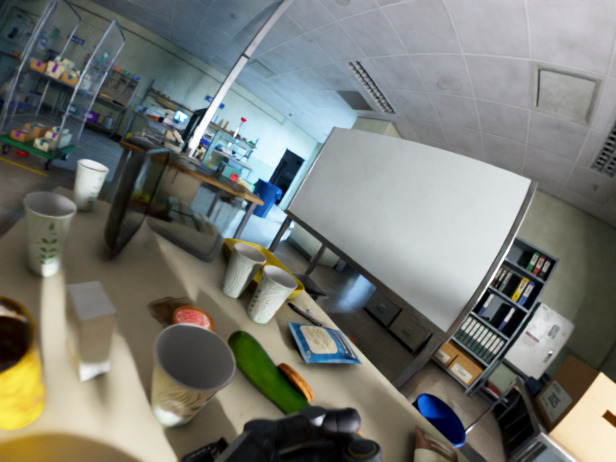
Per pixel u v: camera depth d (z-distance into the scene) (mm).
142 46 3745
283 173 14276
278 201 10585
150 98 4522
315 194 1370
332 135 1412
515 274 2183
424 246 831
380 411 347
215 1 2119
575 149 1171
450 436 692
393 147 1055
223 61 4339
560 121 1112
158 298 344
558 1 400
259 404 263
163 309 329
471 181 744
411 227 892
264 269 442
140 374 206
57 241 211
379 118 3625
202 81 5021
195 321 333
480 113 1888
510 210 613
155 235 521
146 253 433
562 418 309
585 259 1513
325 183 1335
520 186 596
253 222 4382
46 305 182
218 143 6117
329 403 322
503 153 2173
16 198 933
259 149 6902
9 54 1171
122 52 3552
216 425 202
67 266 256
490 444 1136
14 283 161
